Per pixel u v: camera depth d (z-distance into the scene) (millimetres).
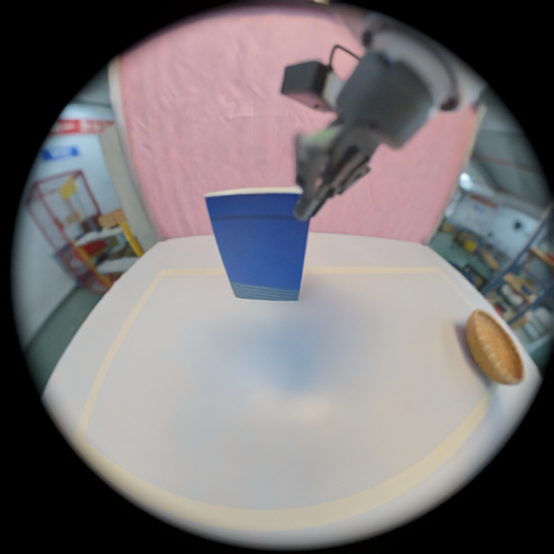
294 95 70
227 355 210
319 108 88
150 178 355
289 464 87
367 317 282
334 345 234
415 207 524
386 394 154
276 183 468
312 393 170
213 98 218
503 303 485
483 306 269
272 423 133
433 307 293
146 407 106
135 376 137
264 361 209
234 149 361
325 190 122
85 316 736
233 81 189
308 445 109
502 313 404
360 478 61
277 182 465
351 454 92
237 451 96
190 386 157
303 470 80
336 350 226
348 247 536
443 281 393
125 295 274
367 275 400
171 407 122
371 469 68
